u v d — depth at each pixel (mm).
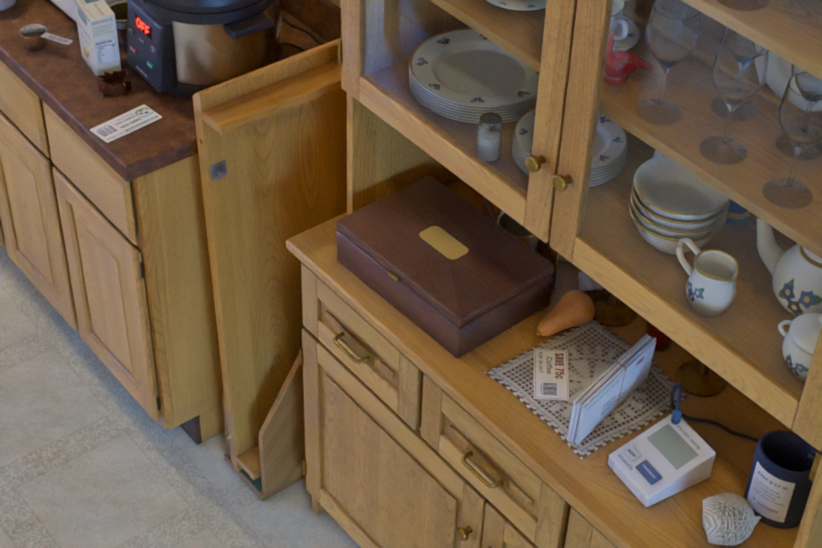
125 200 3049
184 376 3422
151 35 3035
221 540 3367
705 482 2437
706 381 2600
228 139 2941
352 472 3123
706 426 2537
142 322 3268
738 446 2503
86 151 3115
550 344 2684
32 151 3407
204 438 3595
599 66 2090
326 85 2936
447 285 2650
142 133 3030
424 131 2522
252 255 3156
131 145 2996
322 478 3287
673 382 2613
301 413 3370
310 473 3308
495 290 2644
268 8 3062
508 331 2708
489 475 2650
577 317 2685
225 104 2879
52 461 3537
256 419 3447
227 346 3253
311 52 2969
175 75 3085
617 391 2513
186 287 3264
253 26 3000
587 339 2697
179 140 3015
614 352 2666
